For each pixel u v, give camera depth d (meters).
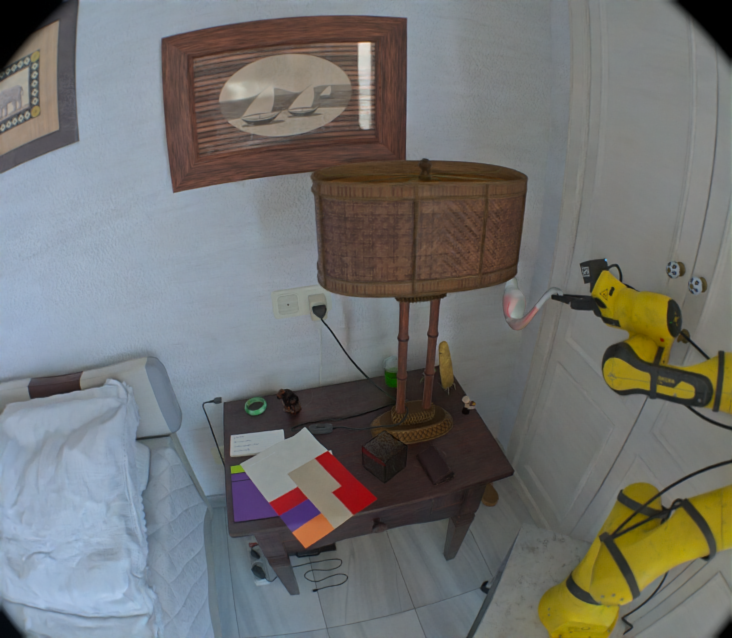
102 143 0.765
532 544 0.917
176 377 1.181
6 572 0.546
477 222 0.741
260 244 1.040
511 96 0.966
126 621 0.623
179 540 0.930
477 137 1.018
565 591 0.673
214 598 1.098
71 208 0.821
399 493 0.962
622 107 0.735
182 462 1.150
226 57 0.738
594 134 0.866
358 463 1.041
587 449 1.130
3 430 0.743
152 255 0.967
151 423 1.112
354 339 1.276
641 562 0.467
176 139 0.805
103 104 0.710
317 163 0.937
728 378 0.489
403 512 1.020
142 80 0.715
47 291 0.907
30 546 0.586
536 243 1.255
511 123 1.013
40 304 0.917
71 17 0.508
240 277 1.073
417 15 0.790
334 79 0.840
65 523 0.645
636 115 0.701
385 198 0.683
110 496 0.735
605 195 0.898
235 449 1.064
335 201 0.704
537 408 1.401
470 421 1.154
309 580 1.286
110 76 0.676
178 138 0.807
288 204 1.003
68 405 0.813
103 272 0.944
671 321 0.626
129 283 0.985
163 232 0.945
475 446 1.076
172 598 0.733
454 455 1.054
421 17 0.795
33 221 0.791
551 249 1.191
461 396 1.241
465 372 1.475
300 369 1.284
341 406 1.216
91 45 0.603
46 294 0.910
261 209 0.990
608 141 0.826
